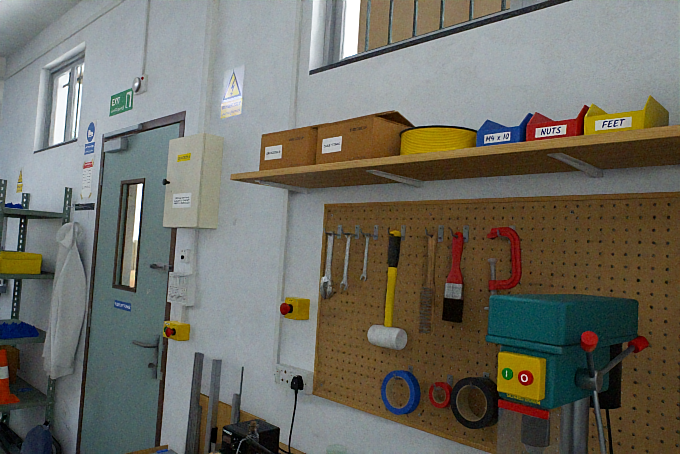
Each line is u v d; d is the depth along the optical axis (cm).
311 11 193.7
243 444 161.3
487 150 110.6
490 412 124.9
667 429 105.4
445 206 145.5
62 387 332.4
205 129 234.3
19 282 403.1
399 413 143.9
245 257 209.9
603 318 89.5
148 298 263.5
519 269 125.2
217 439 208.1
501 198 133.7
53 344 313.5
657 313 108.2
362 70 173.5
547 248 125.0
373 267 161.6
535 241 127.1
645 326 109.5
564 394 83.2
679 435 104.0
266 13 213.0
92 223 319.7
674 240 107.1
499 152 108.7
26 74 441.8
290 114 195.2
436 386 137.8
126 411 270.4
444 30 162.1
